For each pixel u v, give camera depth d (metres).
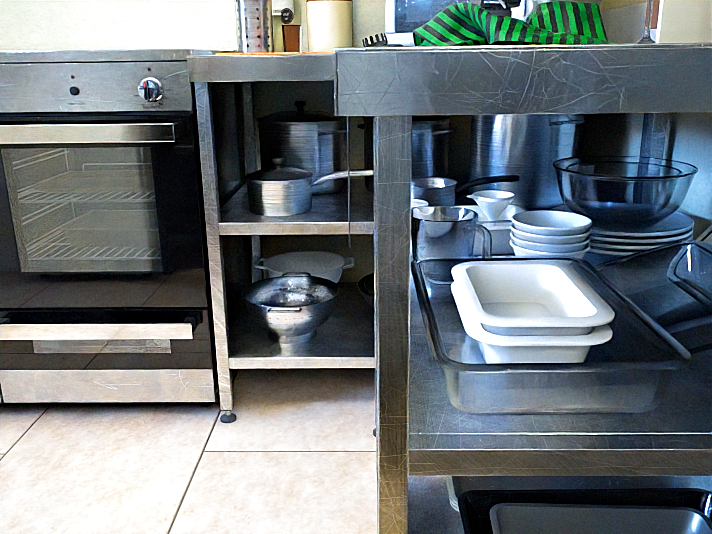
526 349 0.777
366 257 2.245
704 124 1.321
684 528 1.013
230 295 1.913
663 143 1.445
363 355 1.690
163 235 1.602
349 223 1.514
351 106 0.562
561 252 1.105
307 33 1.912
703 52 0.545
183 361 1.696
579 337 0.766
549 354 0.780
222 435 1.678
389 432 0.655
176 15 2.032
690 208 1.381
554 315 0.900
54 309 1.688
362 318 1.930
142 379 1.712
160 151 1.544
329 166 1.883
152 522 1.366
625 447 0.660
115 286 1.642
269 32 1.841
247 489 1.467
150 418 1.762
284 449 1.615
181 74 1.496
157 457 1.589
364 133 1.913
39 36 2.056
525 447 0.662
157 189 1.570
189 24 2.039
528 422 0.707
